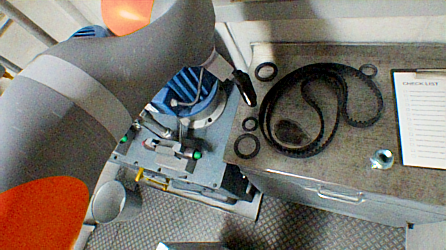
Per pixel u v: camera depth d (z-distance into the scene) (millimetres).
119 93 264
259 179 956
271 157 719
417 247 1003
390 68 728
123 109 271
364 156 634
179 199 1649
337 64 765
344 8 605
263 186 1096
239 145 772
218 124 991
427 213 684
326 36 768
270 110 782
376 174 604
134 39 272
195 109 898
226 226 1462
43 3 1056
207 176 895
